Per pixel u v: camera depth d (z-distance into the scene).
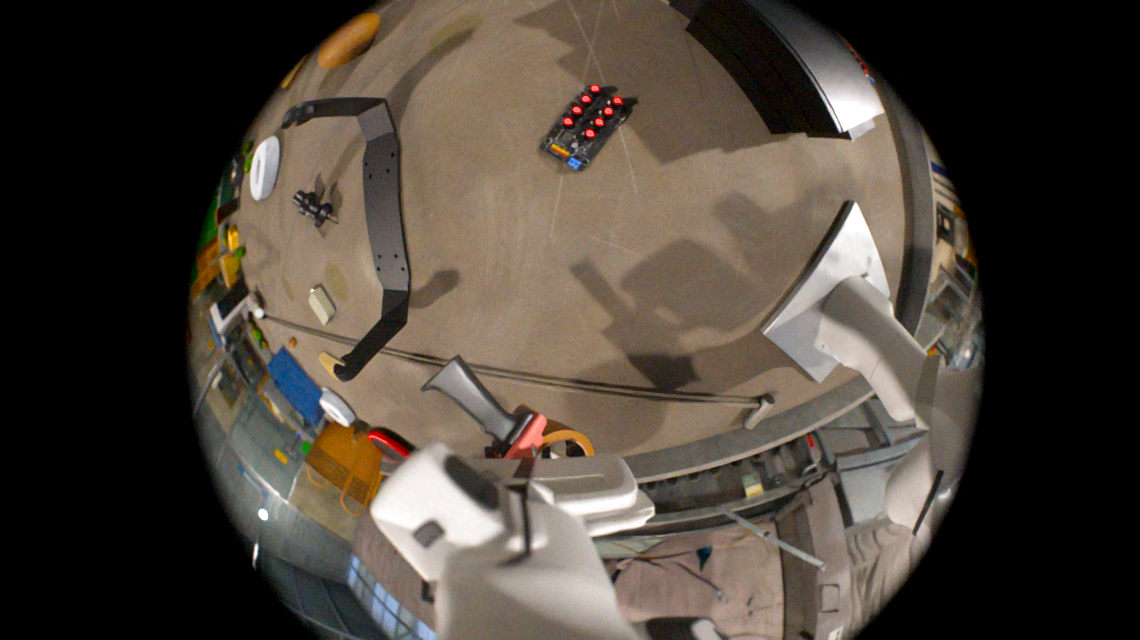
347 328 0.392
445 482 0.079
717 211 0.242
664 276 0.302
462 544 0.072
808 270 0.259
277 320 0.398
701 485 1.123
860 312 0.208
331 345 0.434
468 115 0.182
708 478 1.133
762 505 1.305
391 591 1.954
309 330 0.410
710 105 0.161
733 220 0.245
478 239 0.283
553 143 0.207
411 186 0.231
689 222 0.256
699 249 0.274
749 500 0.874
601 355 0.388
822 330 0.296
